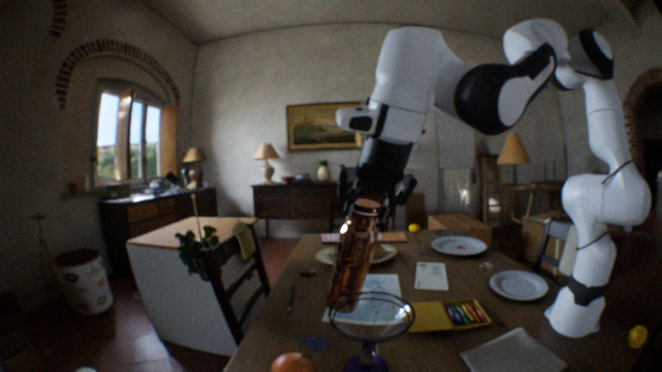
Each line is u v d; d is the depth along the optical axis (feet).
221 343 3.343
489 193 10.121
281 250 10.005
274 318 1.705
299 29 11.166
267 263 8.482
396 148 1.021
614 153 0.608
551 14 5.417
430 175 11.077
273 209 10.264
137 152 148.896
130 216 5.908
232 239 2.741
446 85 0.850
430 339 1.269
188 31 9.970
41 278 2.831
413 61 0.804
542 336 0.845
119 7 5.012
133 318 3.876
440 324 1.357
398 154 1.038
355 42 10.954
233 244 2.734
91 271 3.657
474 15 8.346
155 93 9.370
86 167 5.605
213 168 12.094
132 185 8.397
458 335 1.233
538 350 0.730
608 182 0.669
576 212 0.933
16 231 2.284
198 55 11.796
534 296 1.304
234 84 11.696
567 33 6.106
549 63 0.630
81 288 3.238
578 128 8.349
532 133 10.224
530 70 0.618
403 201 1.277
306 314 1.775
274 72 11.457
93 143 6.059
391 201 1.275
